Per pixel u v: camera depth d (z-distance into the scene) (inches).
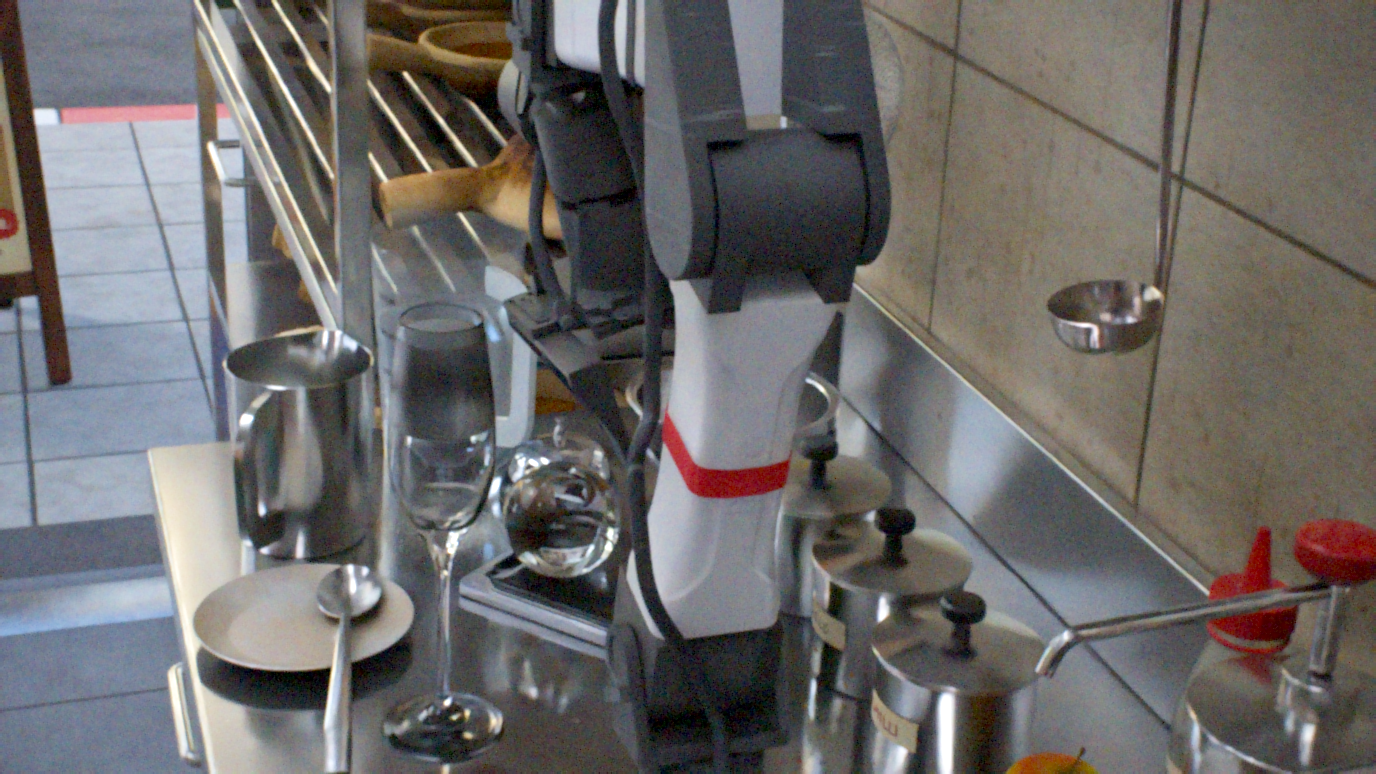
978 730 43.88
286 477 52.98
